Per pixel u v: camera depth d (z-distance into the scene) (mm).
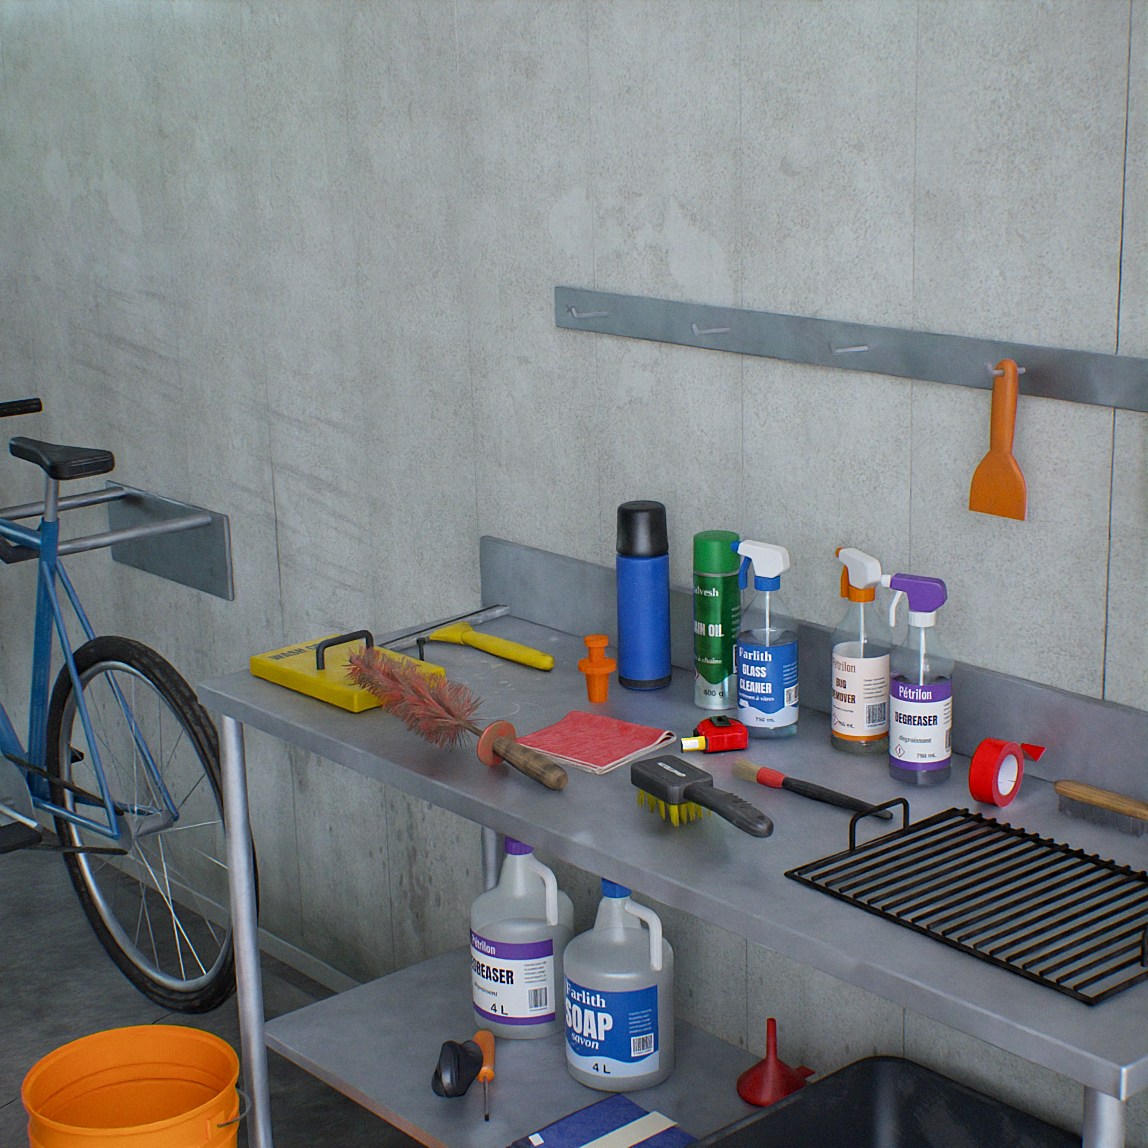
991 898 2283
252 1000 3241
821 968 2227
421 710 2847
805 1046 3113
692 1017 3298
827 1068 3086
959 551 2708
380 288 3552
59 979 4192
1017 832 2462
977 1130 2757
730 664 2930
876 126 2677
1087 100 2435
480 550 3447
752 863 2425
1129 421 2477
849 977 2198
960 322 2635
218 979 3572
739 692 2823
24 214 4468
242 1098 3715
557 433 3273
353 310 3626
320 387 3748
